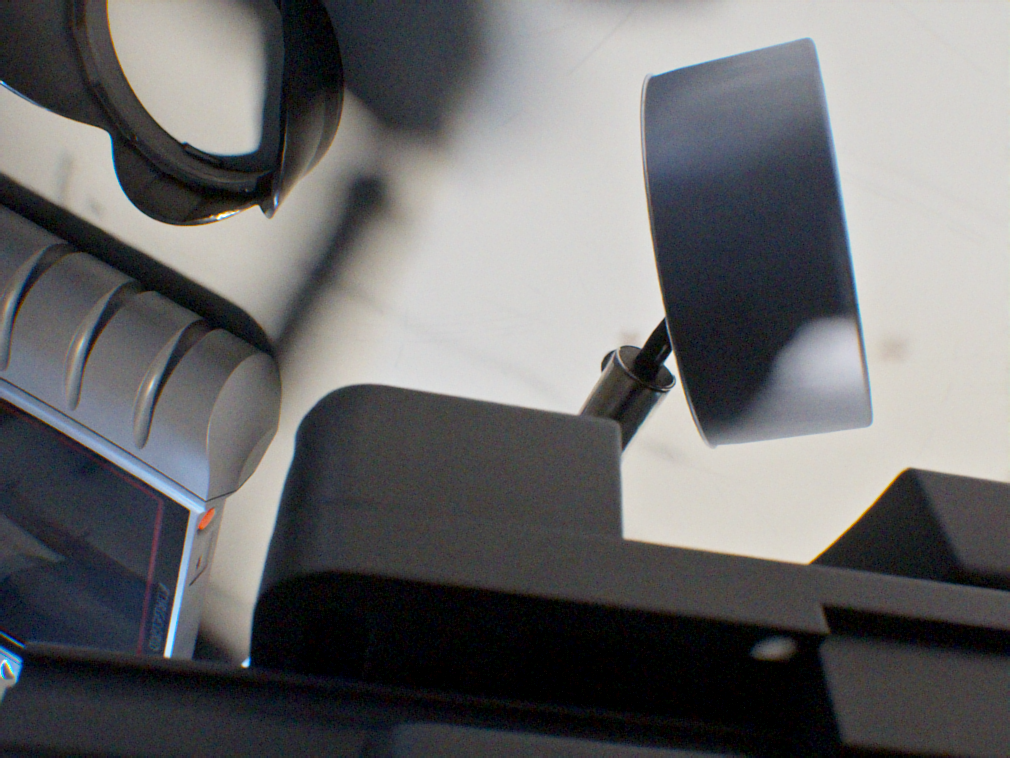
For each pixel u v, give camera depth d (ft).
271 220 0.917
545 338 0.876
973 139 0.656
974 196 0.676
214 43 0.834
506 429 0.215
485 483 0.202
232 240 0.949
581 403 0.901
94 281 0.954
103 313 0.949
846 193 0.707
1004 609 0.202
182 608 1.130
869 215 0.709
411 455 0.204
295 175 0.773
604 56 0.717
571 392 0.898
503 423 0.216
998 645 0.201
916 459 0.805
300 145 0.755
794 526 0.888
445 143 0.805
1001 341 0.724
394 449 0.204
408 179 0.837
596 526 0.200
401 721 0.185
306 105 0.750
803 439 0.834
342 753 0.175
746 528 0.910
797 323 0.379
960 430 0.776
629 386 0.479
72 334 0.934
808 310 0.376
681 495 0.917
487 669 0.194
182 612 1.138
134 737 0.169
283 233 0.921
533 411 0.221
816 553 0.896
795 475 0.857
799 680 0.196
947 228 0.694
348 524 0.183
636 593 0.185
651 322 0.826
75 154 0.963
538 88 0.749
